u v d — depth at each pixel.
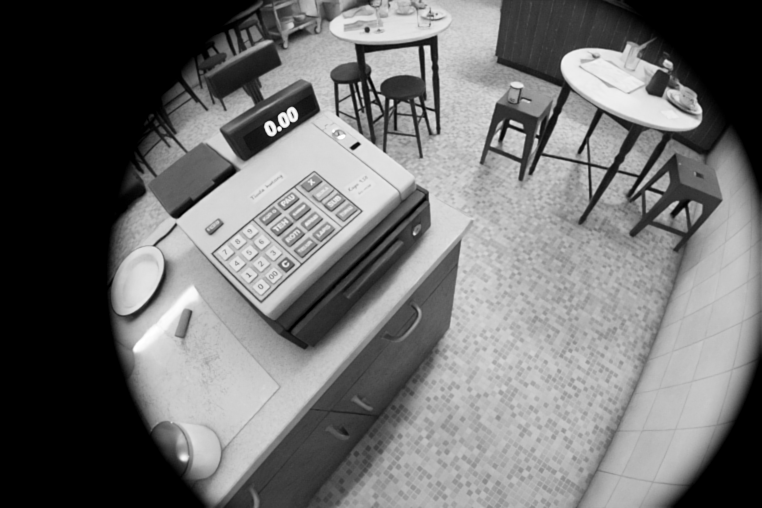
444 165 2.003
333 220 0.460
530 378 1.335
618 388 1.306
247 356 0.493
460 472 1.150
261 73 0.464
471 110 2.325
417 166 1.997
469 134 2.170
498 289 1.552
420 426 1.236
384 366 0.788
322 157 0.494
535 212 1.808
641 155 2.108
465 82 2.548
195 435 0.371
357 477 1.134
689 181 1.342
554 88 2.537
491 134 1.792
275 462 0.523
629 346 1.402
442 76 2.599
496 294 1.538
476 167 1.996
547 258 1.647
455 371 1.349
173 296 0.548
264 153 0.475
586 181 1.948
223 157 0.476
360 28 1.511
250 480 0.468
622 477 0.950
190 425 0.387
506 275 1.593
